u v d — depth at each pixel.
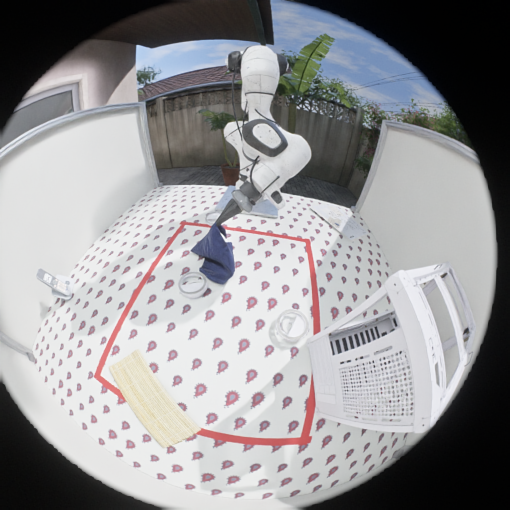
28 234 0.210
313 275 0.455
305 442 0.136
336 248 0.541
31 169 0.146
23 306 0.173
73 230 0.437
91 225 0.537
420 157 0.205
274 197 0.342
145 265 0.481
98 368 0.233
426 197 0.234
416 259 0.308
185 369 0.277
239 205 0.380
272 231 0.602
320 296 0.403
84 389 0.173
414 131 0.166
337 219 0.688
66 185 0.343
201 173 3.274
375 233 0.598
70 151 0.293
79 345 0.259
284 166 0.311
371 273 0.450
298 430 0.165
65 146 0.256
